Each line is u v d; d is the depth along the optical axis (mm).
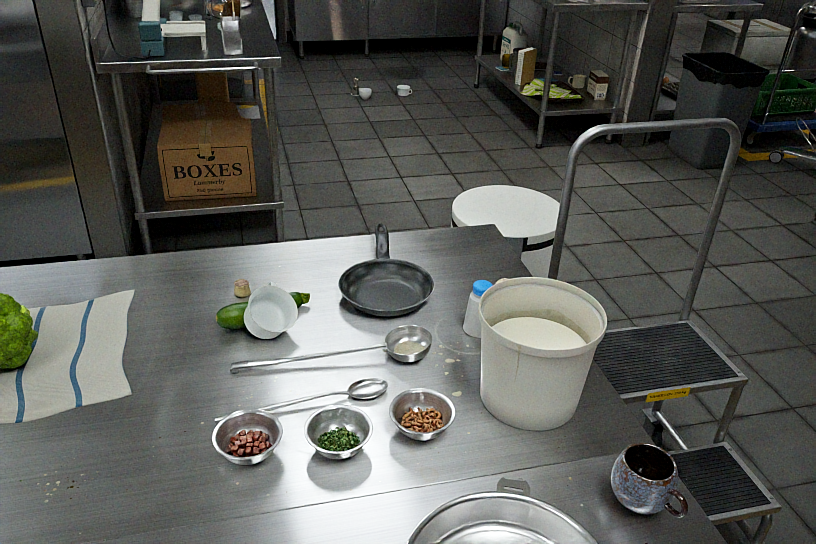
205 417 1206
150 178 3304
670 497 1023
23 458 1117
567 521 988
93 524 1017
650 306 2966
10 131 2603
